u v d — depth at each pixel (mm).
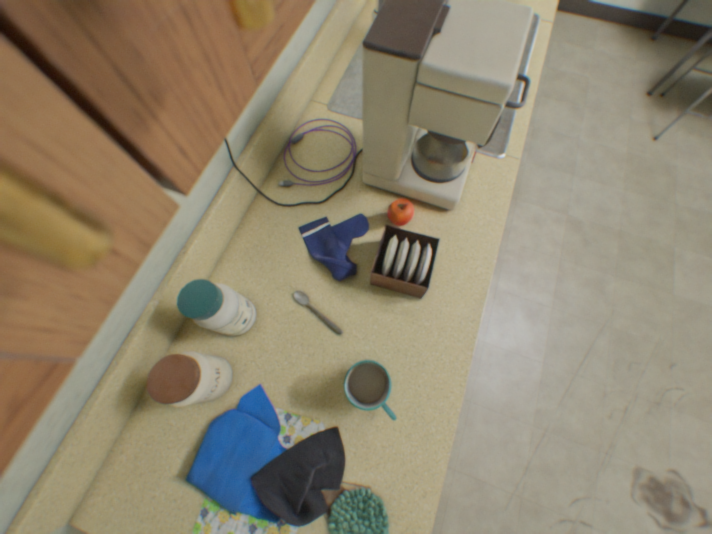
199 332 618
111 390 502
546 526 1255
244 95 142
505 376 1452
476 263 670
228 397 577
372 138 583
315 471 533
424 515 515
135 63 91
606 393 1427
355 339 614
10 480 411
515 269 1636
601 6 2252
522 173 1846
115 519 513
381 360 600
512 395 1424
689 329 1528
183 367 471
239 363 598
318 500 513
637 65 2159
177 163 118
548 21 943
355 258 674
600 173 1847
